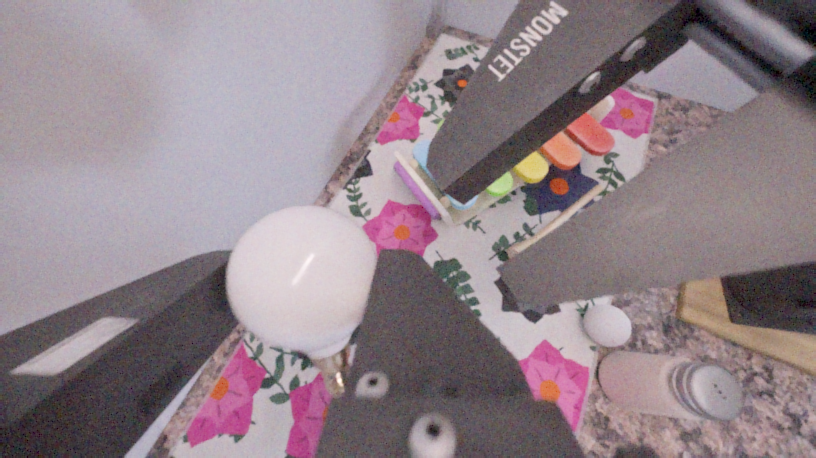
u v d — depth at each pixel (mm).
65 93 144
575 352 329
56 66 138
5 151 134
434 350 64
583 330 337
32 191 148
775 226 60
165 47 174
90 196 170
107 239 187
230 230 280
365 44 359
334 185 409
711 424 304
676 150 68
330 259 92
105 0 144
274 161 297
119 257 198
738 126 64
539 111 81
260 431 305
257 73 238
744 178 63
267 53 239
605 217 72
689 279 65
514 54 85
